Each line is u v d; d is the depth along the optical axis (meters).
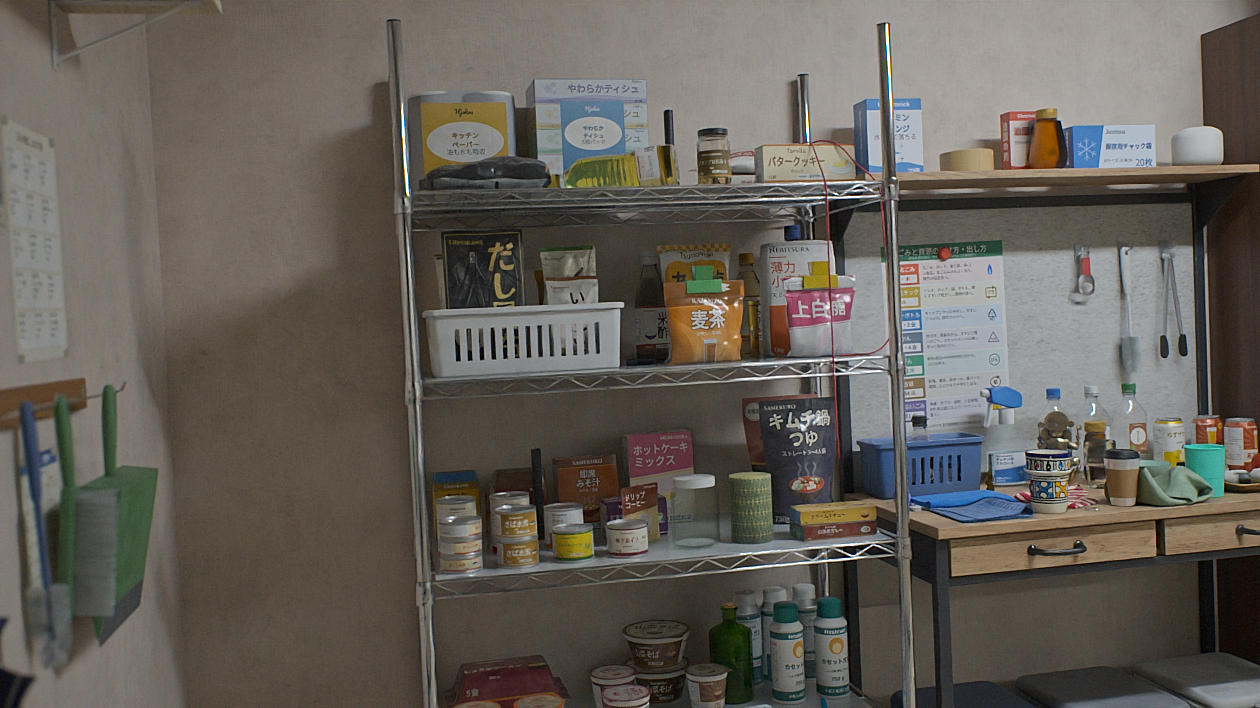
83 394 1.339
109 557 1.341
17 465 1.336
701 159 2.037
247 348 2.255
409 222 1.875
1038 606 2.626
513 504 2.074
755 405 2.376
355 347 2.297
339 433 2.295
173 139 2.217
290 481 2.278
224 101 2.234
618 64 2.393
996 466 2.474
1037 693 2.390
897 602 2.553
